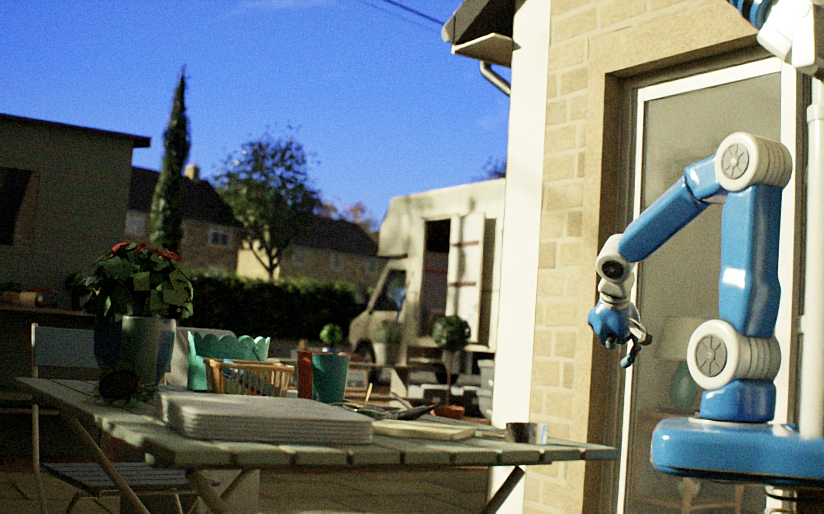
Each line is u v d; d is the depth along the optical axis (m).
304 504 4.796
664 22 4.027
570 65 4.535
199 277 25.122
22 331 5.578
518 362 4.621
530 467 4.462
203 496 1.272
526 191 4.714
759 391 1.474
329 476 5.815
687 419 1.551
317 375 1.853
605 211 4.276
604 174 4.284
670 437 1.382
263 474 5.688
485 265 14.726
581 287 4.299
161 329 1.940
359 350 18.122
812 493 1.417
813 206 1.379
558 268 4.459
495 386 4.751
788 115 3.593
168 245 13.109
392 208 17.253
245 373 1.665
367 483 5.641
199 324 24.935
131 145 5.986
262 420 1.254
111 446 6.336
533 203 4.658
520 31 4.892
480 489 5.689
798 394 1.506
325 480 5.639
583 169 4.380
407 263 16.919
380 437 1.415
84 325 5.777
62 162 5.750
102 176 5.879
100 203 5.865
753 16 1.490
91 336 2.683
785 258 3.540
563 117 4.542
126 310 1.886
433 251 17.040
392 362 8.382
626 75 4.322
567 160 4.485
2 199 6.701
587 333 4.232
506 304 4.750
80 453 5.720
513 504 4.528
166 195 13.237
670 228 1.690
